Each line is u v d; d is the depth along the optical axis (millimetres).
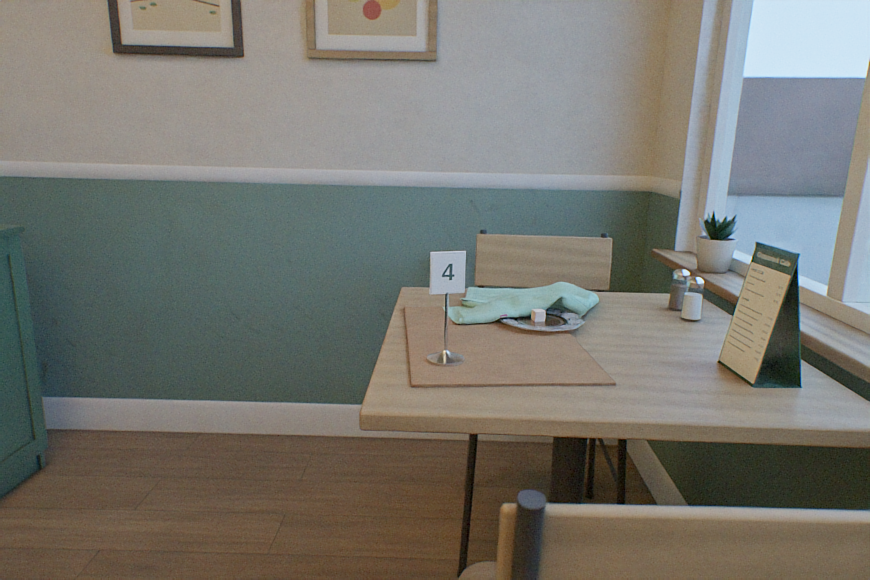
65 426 2334
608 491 1989
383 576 1585
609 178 2070
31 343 1960
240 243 2160
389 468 2097
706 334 1158
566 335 1120
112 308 2228
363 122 2053
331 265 2169
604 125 2035
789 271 879
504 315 1178
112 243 2172
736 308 988
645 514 463
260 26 1993
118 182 2122
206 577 1573
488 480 2036
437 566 1626
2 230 1807
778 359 960
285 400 2293
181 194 2125
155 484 1981
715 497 1535
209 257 2174
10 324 1878
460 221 2121
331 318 2215
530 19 1966
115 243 2172
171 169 2102
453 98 2028
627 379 930
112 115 2071
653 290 2024
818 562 478
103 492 1934
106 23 2004
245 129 2069
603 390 887
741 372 945
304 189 2110
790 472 1210
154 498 1905
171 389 2295
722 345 1097
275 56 2013
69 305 2229
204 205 2132
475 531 1772
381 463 2128
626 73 1996
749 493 1367
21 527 1763
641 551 474
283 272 2180
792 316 903
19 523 1781
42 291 2220
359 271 2172
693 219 1823
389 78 2019
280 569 1605
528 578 469
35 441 1995
